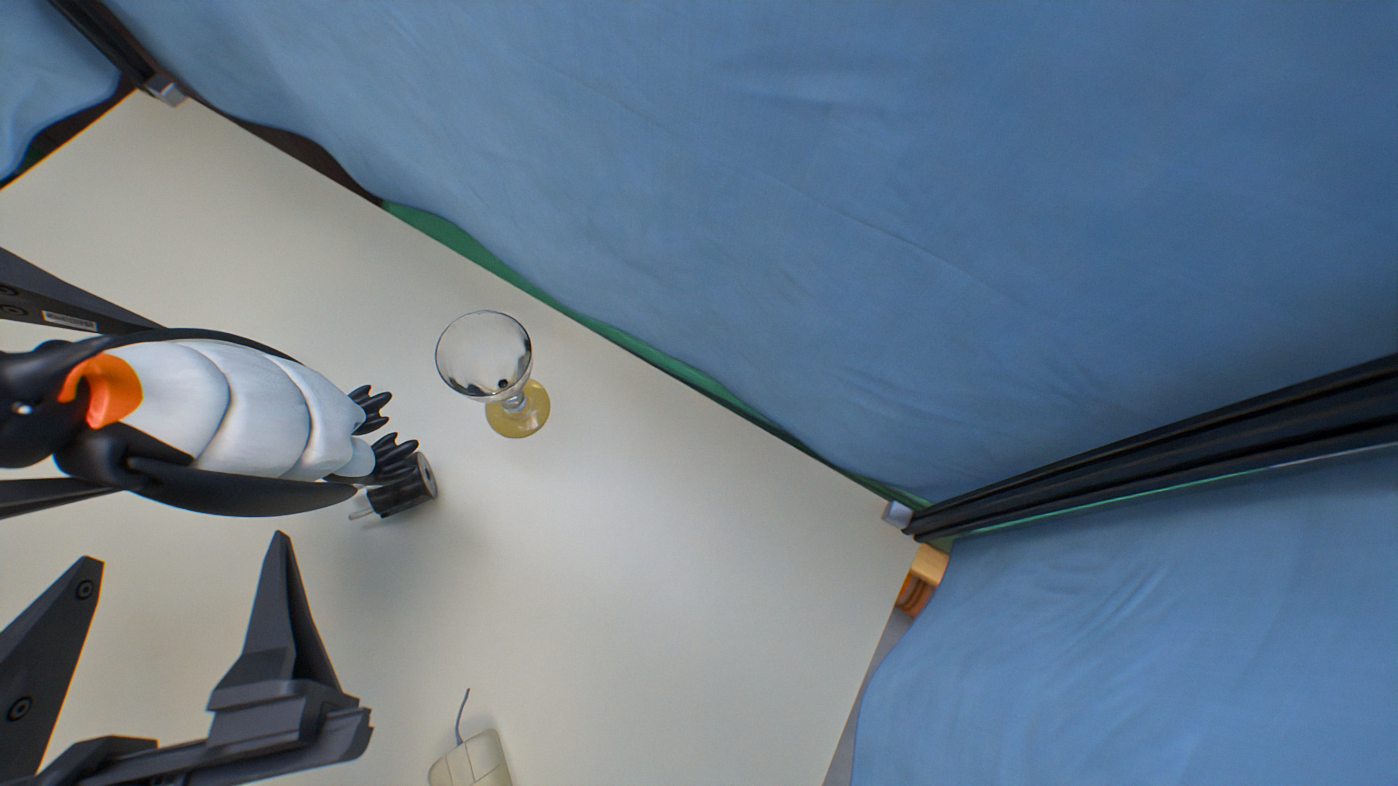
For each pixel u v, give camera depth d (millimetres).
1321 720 240
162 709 542
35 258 661
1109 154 247
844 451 583
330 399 377
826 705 555
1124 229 266
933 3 232
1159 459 319
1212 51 211
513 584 576
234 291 659
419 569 578
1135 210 258
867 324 412
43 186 686
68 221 675
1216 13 204
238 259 670
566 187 460
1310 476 303
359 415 400
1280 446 281
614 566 584
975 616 487
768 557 592
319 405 366
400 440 615
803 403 560
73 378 270
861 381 471
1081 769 302
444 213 682
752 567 588
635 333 649
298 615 310
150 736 537
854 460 589
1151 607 340
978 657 437
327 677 305
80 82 700
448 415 625
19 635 286
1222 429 292
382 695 547
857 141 295
